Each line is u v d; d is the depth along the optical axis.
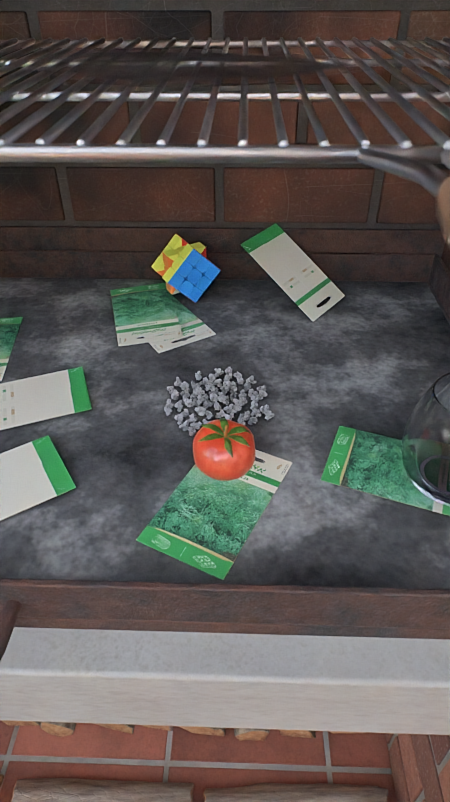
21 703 0.412
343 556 0.433
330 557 0.432
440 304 0.747
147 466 0.510
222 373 0.618
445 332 0.690
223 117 0.687
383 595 0.362
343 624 0.386
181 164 0.727
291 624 0.390
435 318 0.717
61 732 1.040
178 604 0.376
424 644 0.395
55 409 0.569
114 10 0.624
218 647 0.394
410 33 0.626
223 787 0.991
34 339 0.682
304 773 1.007
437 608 0.369
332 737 1.053
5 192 0.754
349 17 0.618
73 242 0.788
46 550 0.439
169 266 0.723
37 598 0.377
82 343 0.674
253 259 0.785
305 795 0.936
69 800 0.928
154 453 0.524
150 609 0.381
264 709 0.405
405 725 0.414
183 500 0.476
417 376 0.618
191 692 0.391
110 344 0.672
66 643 0.397
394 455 0.517
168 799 0.930
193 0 0.616
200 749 1.038
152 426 0.554
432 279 0.782
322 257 0.780
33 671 0.382
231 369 0.615
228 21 0.624
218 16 0.625
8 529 0.455
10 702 0.411
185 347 0.666
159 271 0.741
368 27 0.623
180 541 0.443
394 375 0.620
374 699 0.388
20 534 0.451
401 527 0.455
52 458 0.512
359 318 0.718
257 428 0.551
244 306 0.744
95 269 0.803
